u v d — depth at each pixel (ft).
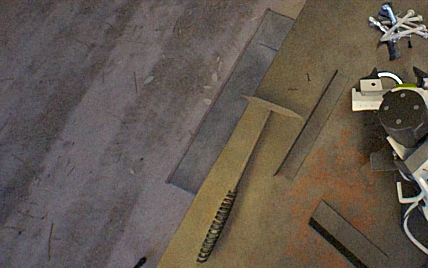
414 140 0.927
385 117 0.972
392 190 1.580
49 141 4.078
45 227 3.659
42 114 4.227
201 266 1.415
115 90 4.405
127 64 4.582
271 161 1.621
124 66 4.567
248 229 1.485
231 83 4.198
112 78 4.481
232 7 5.072
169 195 3.848
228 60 4.662
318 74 1.841
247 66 4.313
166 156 4.045
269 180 1.581
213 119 3.980
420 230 1.464
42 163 3.960
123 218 3.725
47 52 4.624
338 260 1.442
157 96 4.387
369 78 1.444
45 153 4.013
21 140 4.073
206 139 3.869
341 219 1.503
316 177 1.595
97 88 4.409
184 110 4.313
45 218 3.699
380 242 1.479
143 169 3.968
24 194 3.802
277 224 1.498
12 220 3.679
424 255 1.462
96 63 4.573
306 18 2.007
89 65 4.556
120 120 4.226
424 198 1.277
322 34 1.960
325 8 2.046
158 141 4.123
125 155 4.034
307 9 2.038
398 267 1.438
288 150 1.539
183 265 1.415
